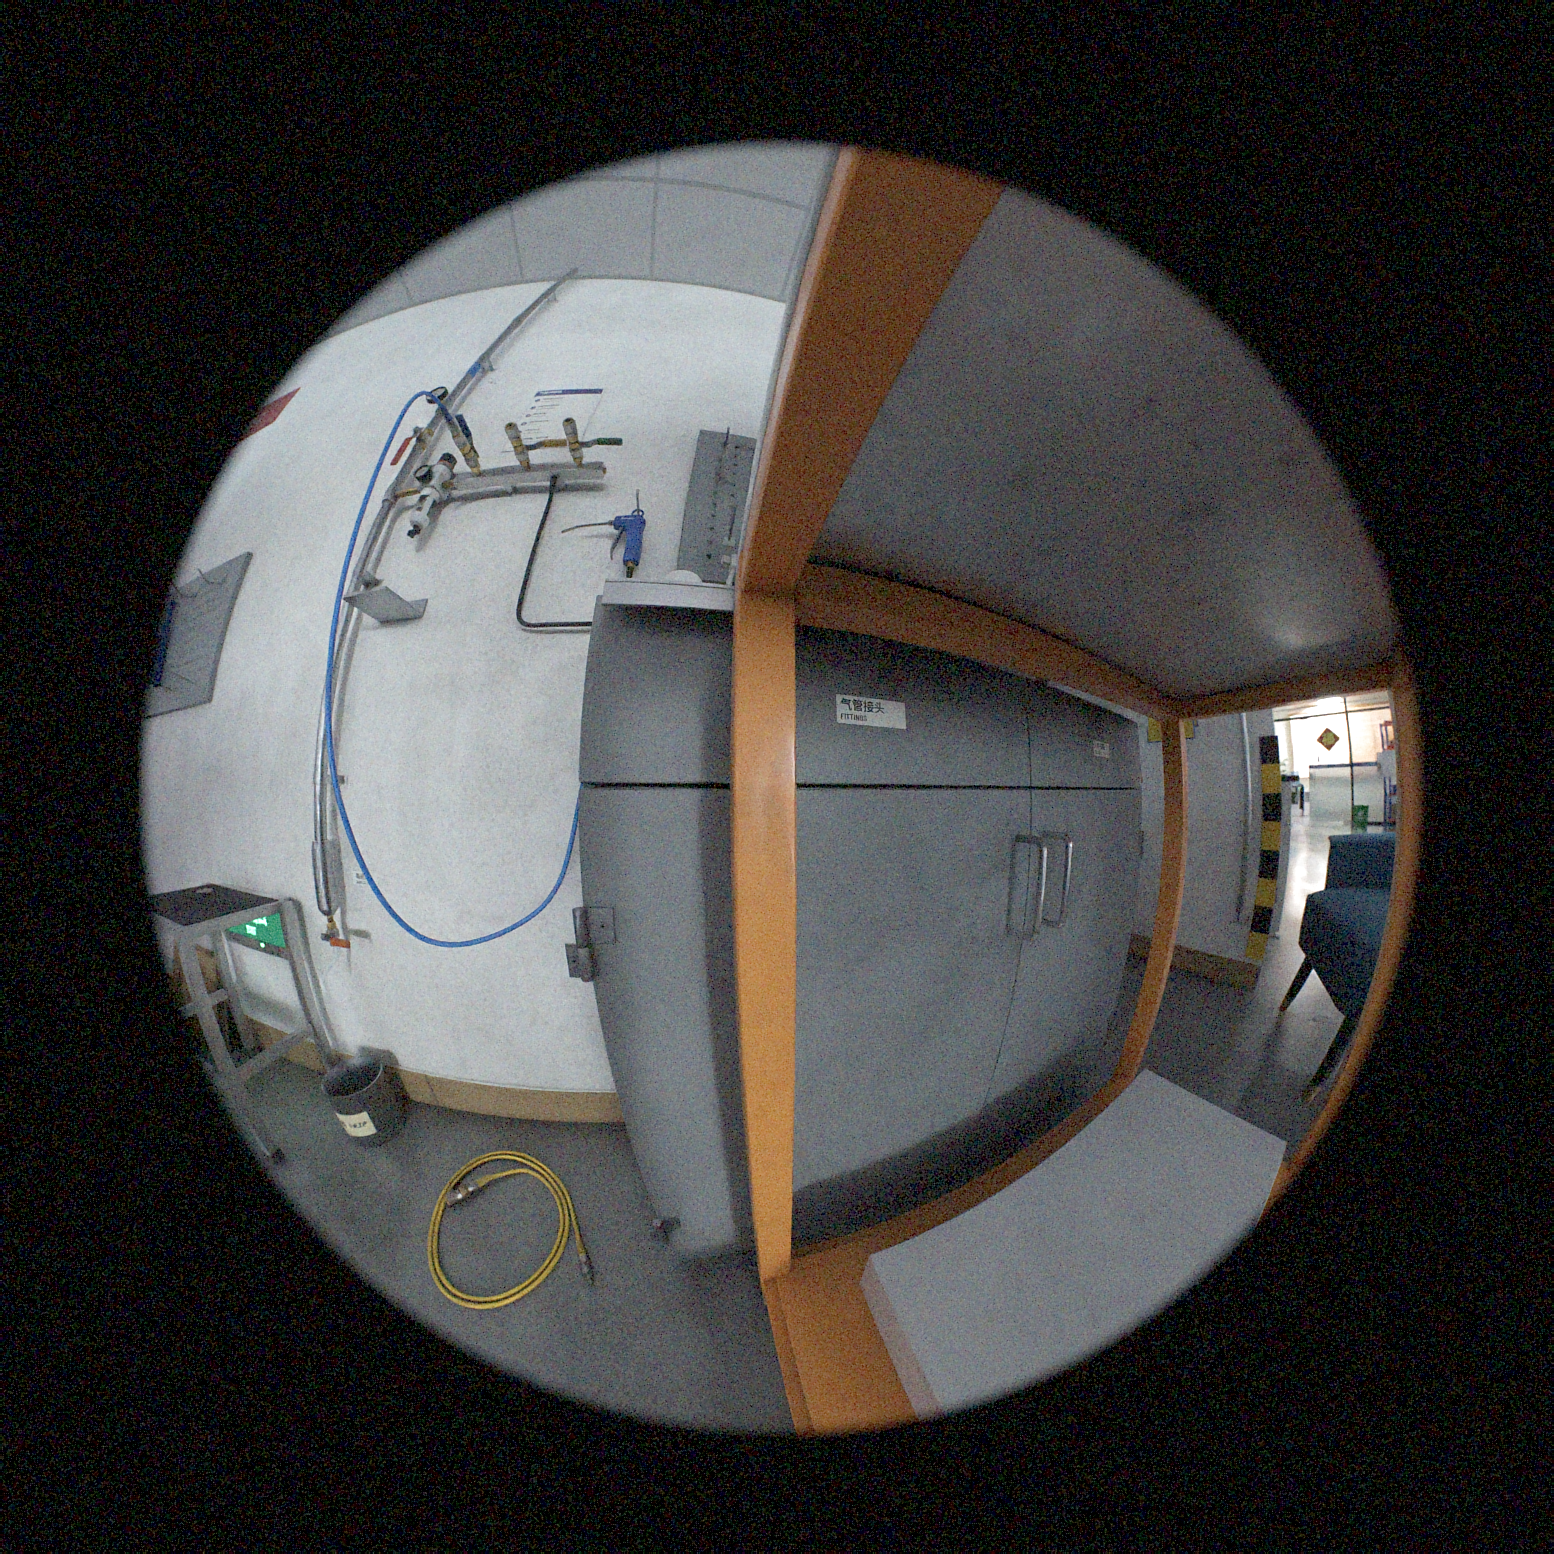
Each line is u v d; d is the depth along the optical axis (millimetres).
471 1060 405
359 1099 209
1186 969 680
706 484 553
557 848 492
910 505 137
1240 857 560
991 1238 141
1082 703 403
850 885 274
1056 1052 395
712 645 246
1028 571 172
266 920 231
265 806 262
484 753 455
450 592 423
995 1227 151
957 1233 158
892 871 287
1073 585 173
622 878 223
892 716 290
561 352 438
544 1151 361
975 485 116
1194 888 716
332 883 308
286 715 287
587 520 502
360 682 362
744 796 177
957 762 312
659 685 234
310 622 299
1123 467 75
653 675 233
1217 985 535
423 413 331
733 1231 227
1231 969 515
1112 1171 155
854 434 78
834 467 93
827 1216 264
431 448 363
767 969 177
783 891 181
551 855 488
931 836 300
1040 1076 384
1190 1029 446
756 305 624
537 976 467
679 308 535
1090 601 185
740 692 178
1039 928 296
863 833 279
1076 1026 413
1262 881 471
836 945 270
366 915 358
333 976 309
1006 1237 136
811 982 263
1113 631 216
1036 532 136
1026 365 51
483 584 445
